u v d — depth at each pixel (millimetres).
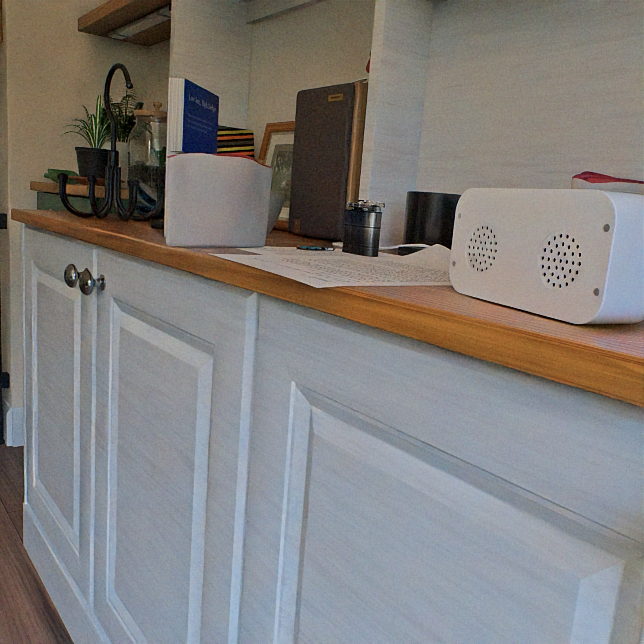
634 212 340
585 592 335
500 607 378
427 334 389
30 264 1235
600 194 343
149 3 1493
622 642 323
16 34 1731
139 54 1941
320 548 520
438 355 407
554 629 349
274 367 560
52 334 1137
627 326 373
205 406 683
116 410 908
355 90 914
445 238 836
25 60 1756
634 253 344
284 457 554
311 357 515
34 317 1244
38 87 1789
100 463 958
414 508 431
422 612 430
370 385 459
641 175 692
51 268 1117
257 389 584
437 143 920
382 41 867
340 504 496
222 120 1478
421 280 527
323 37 1272
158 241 728
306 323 518
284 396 549
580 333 337
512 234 407
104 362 919
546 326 351
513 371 366
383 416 450
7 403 1949
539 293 385
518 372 363
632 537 311
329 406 506
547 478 347
